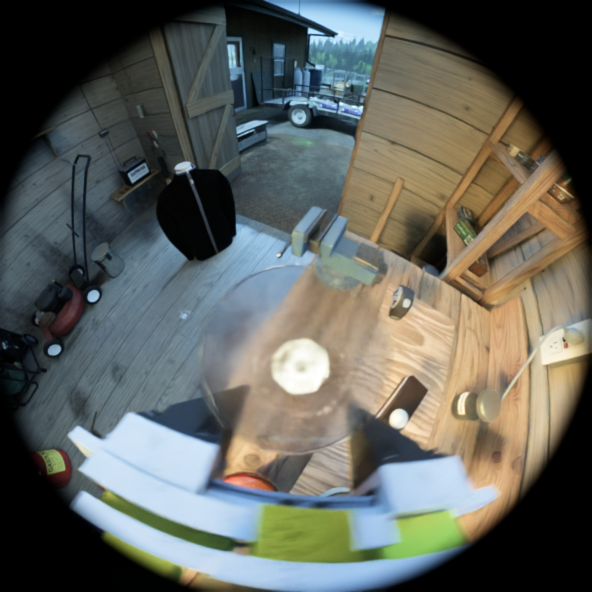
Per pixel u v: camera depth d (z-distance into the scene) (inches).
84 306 50.99
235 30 95.62
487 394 10.63
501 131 14.90
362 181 37.74
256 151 105.52
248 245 67.14
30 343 40.12
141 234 69.89
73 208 43.49
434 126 21.41
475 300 21.69
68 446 31.48
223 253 65.26
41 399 35.75
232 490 2.24
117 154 50.94
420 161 27.58
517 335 12.91
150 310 54.45
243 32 101.67
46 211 37.62
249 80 149.21
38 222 36.52
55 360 42.69
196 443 2.38
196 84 39.45
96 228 58.64
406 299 15.56
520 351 11.87
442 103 17.96
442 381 14.75
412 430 12.87
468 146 20.51
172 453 2.11
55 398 37.05
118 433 2.04
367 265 15.93
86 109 32.41
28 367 39.46
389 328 17.14
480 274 20.60
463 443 11.97
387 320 17.50
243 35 103.42
